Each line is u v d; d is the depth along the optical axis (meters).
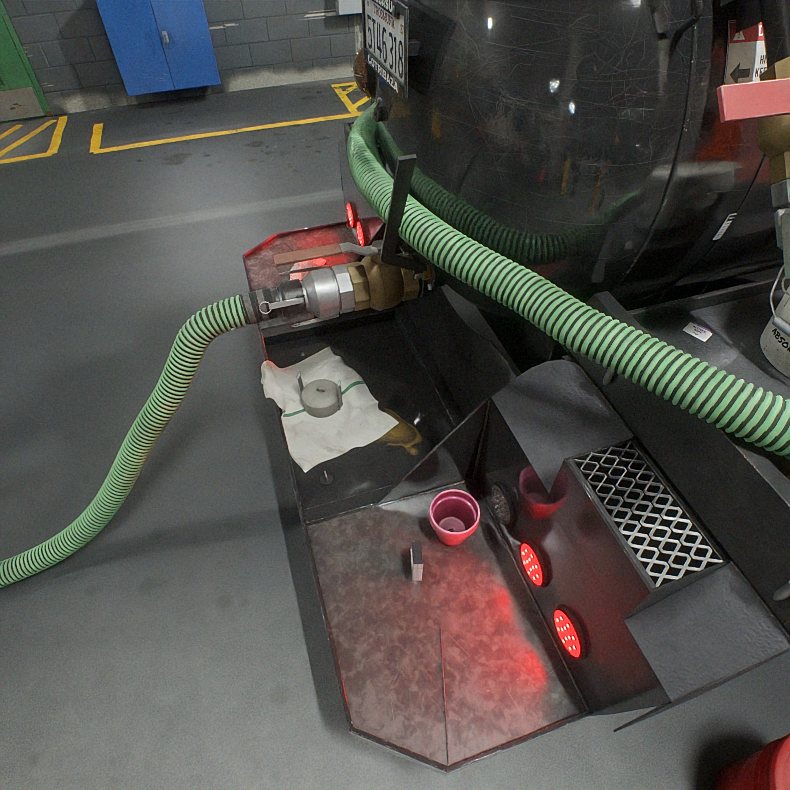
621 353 0.904
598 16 0.786
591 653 1.137
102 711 1.577
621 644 1.003
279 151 4.235
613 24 0.784
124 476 1.691
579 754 1.492
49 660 1.675
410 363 2.062
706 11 0.791
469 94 0.945
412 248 1.206
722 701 1.574
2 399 2.448
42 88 4.698
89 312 2.876
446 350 1.837
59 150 4.340
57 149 4.353
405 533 1.528
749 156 0.932
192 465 2.186
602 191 0.912
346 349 2.119
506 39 0.861
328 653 1.688
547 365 1.278
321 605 1.374
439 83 0.994
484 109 0.934
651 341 0.889
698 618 0.900
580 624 1.158
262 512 2.035
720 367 1.009
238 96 5.115
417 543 1.383
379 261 1.474
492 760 1.486
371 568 1.458
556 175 0.918
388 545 1.503
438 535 1.474
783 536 0.784
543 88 0.855
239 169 4.026
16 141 4.494
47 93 4.737
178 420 2.350
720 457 0.872
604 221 0.952
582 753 1.493
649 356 0.876
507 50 0.866
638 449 1.067
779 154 0.751
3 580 1.795
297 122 4.638
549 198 0.950
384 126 1.278
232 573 1.871
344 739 1.526
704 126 0.868
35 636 1.726
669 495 0.993
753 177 0.967
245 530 1.985
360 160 1.345
